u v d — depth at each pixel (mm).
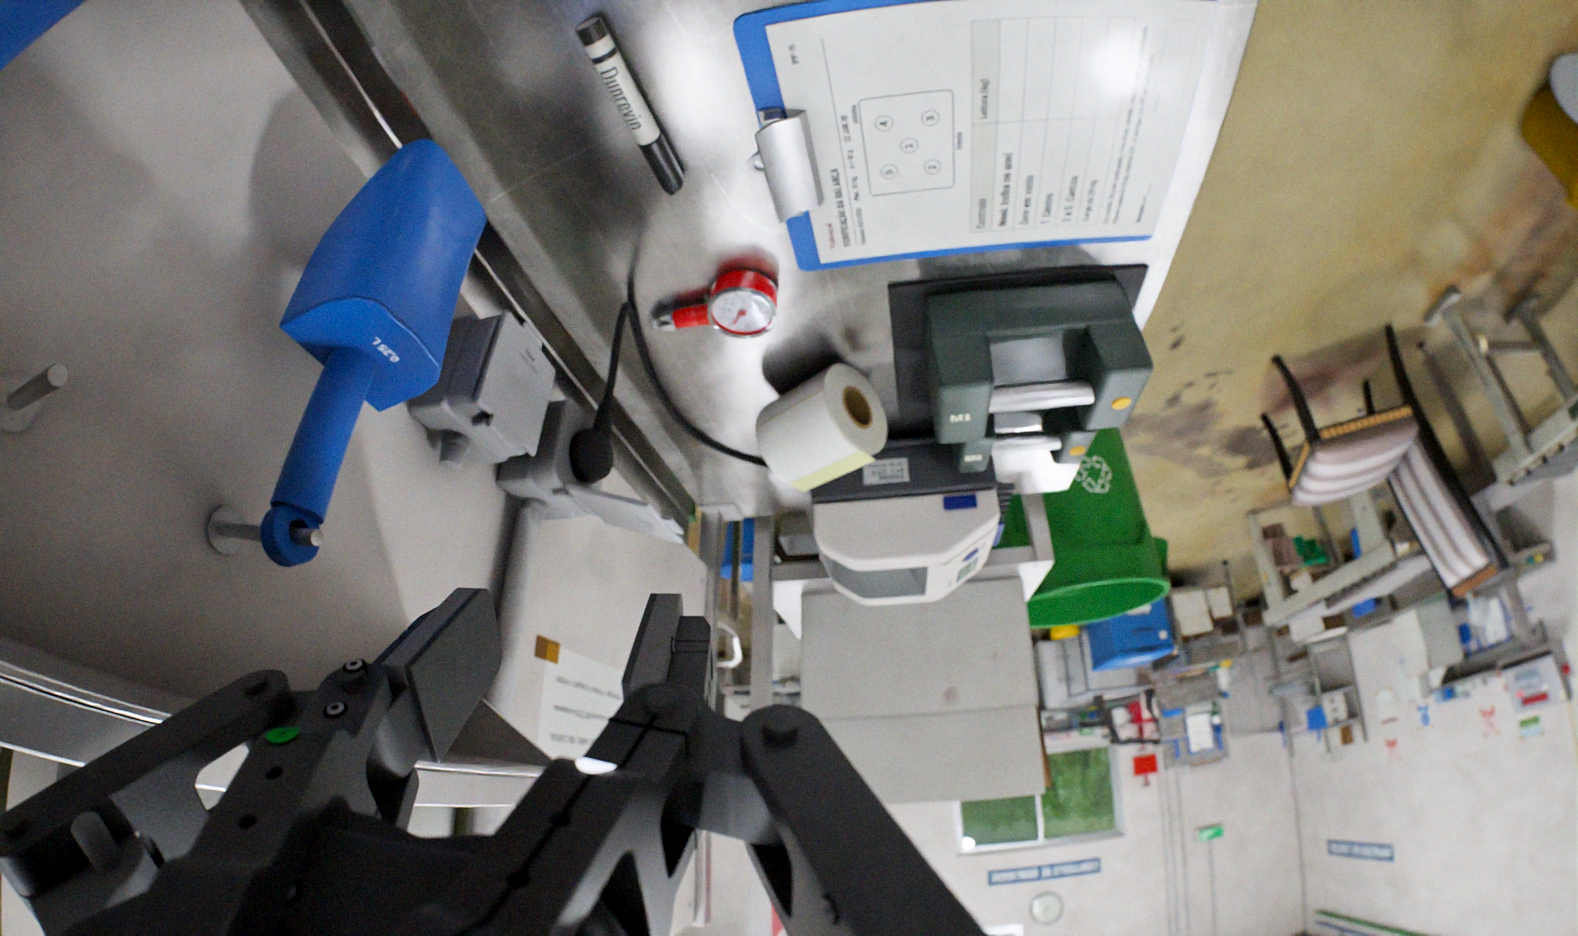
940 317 504
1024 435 610
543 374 390
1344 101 961
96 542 133
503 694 361
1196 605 4060
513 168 398
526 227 450
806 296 535
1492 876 1960
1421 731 3118
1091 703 5559
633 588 633
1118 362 448
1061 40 306
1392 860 3097
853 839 60
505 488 416
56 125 100
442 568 344
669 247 480
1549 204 961
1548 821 1624
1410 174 1077
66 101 102
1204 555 3969
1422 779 2992
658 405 691
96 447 135
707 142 391
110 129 125
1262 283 1551
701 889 678
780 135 373
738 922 5441
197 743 58
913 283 516
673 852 78
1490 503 1509
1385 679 3673
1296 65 922
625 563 621
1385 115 954
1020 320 486
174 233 166
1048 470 839
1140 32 292
